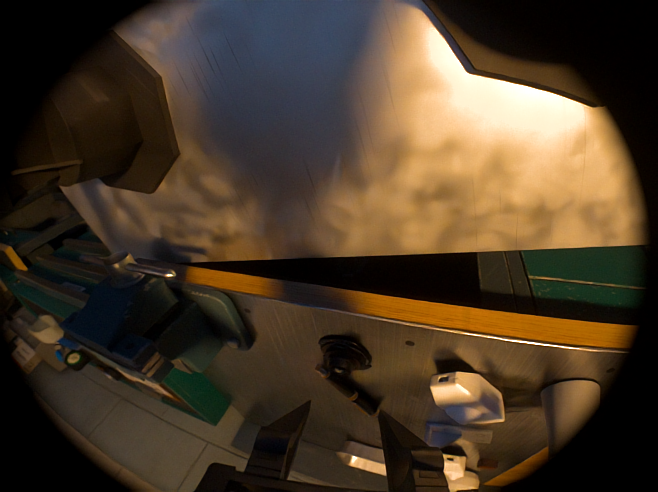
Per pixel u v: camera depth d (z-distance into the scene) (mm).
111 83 238
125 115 253
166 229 387
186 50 212
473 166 201
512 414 303
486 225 226
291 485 129
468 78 165
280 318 330
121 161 286
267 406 606
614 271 323
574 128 159
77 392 931
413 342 273
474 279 386
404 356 295
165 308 303
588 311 281
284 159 252
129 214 396
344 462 618
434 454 149
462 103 176
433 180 218
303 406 210
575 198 186
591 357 207
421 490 129
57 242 1884
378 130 208
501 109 170
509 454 388
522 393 269
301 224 295
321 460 678
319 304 299
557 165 178
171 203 346
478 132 185
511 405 290
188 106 248
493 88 164
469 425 355
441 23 149
